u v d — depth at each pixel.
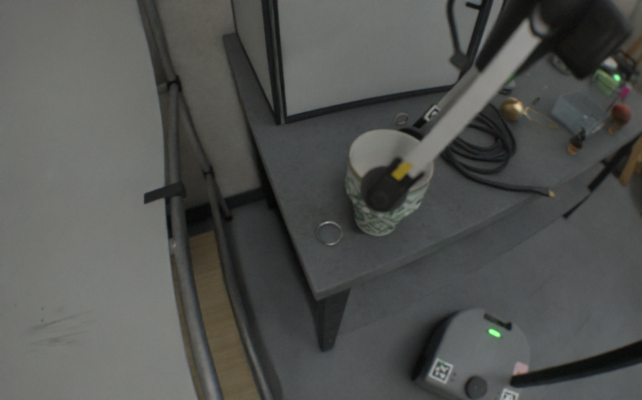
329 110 0.449
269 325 0.968
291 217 0.339
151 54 0.636
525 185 0.376
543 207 0.993
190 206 1.152
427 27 0.385
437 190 0.366
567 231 1.200
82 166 0.478
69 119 0.487
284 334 0.950
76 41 0.436
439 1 0.352
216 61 0.740
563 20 0.105
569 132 0.468
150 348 0.301
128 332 0.310
